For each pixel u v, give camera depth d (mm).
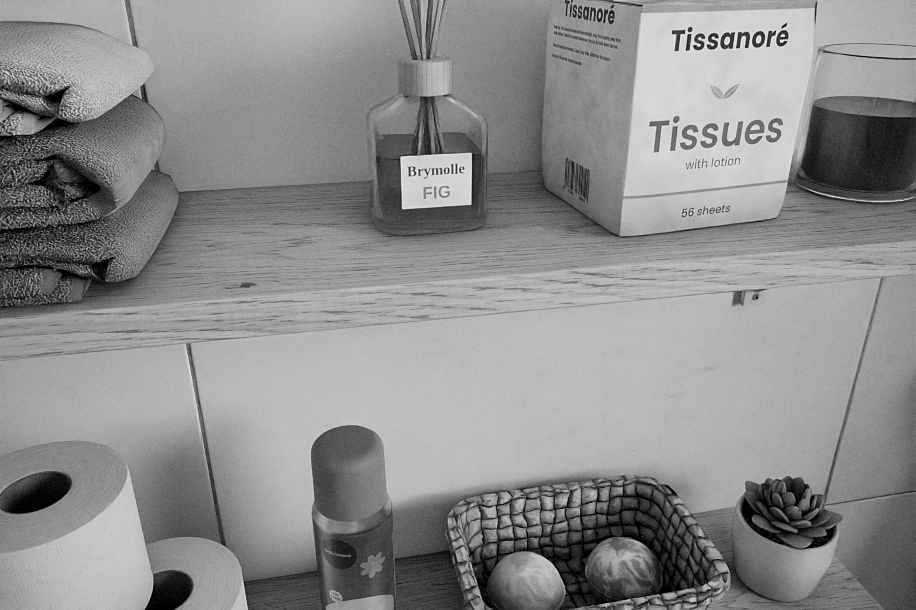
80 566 461
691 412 697
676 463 721
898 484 799
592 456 695
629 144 407
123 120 409
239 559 662
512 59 527
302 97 508
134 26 470
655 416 690
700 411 699
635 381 669
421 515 683
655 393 679
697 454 721
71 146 330
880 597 877
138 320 352
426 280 377
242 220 460
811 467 761
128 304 352
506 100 538
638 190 420
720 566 579
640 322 643
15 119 320
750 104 418
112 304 352
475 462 670
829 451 756
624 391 671
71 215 335
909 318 703
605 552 619
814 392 718
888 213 470
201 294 362
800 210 475
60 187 332
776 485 640
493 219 461
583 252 411
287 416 611
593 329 636
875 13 568
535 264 396
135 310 350
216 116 502
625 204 423
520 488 694
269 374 592
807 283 423
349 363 602
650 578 605
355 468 505
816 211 474
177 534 638
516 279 384
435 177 420
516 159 558
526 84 536
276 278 380
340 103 515
